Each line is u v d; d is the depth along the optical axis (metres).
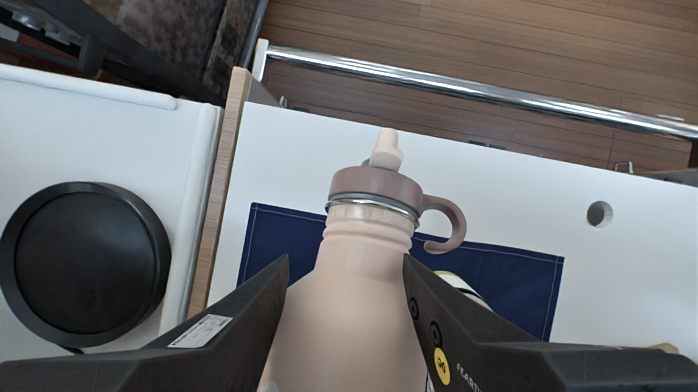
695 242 0.322
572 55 1.212
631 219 0.322
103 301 0.314
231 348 0.074
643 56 1.208
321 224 0.325
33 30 0.685
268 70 0.390
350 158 0.325
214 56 0.921
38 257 0.315
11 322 0.332
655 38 1.206
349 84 1.225
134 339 0.331
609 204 0.322
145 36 0.655
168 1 0.687
